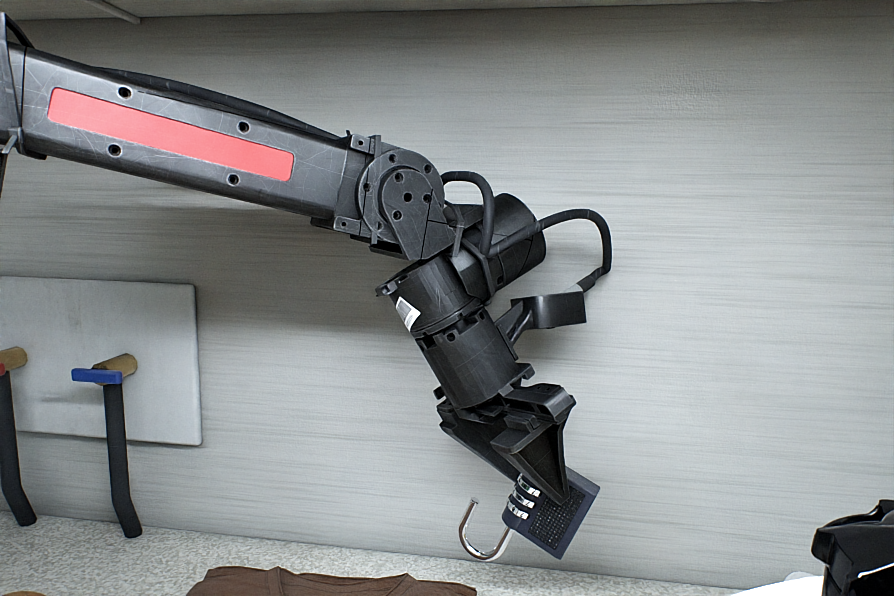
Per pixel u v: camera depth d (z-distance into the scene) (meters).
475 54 0.503
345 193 0.376
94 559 0.564
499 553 0.485
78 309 0.584
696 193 0.495
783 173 0.483
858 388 0.501
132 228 0.575
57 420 0.609
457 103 0.512
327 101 0.528
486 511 0.569
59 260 0.592
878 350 0.494
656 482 0.540
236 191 0.346
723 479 0.530
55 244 0.590
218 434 0.598
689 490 0.537
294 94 0.531
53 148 0.304
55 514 0.642
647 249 0.508
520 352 0.539
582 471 0.548
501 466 0.482
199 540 0.599
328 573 0.550
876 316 0.490
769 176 0.485
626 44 0.485
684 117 0.487
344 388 0.570
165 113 0.322
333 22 0.516
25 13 0.532
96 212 0.578
